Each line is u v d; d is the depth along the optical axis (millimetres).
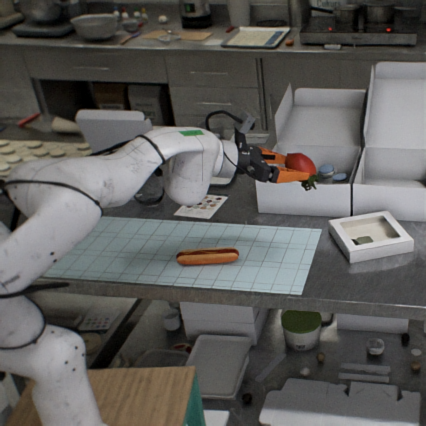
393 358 2139
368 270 1471
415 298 1372
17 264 817
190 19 3677
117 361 2162
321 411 1912
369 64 3225
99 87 4083
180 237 1622
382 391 1977
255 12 3792
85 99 4128
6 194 902
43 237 824
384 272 1462
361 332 2261
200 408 1474
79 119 1830
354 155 1863
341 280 1438
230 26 3708
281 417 1895
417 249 1545
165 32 3591
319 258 1521
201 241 1602
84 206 848
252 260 1519
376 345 2138
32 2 3442
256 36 3468
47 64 3490
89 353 2205
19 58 3498
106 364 2495
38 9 3464
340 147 1857
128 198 973
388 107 1891
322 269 1479
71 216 838
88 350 2215
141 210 1757
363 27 3291
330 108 2044
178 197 1078
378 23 3357
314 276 1455
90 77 3492
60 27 3530
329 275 1457
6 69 3548
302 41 3272
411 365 2081
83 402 1132
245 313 2132
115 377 1403
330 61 3273
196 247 1577
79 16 3776
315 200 1670
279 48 3252
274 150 1861
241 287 1422
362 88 3301
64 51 3399
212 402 1987
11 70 3546
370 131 1864
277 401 1952
